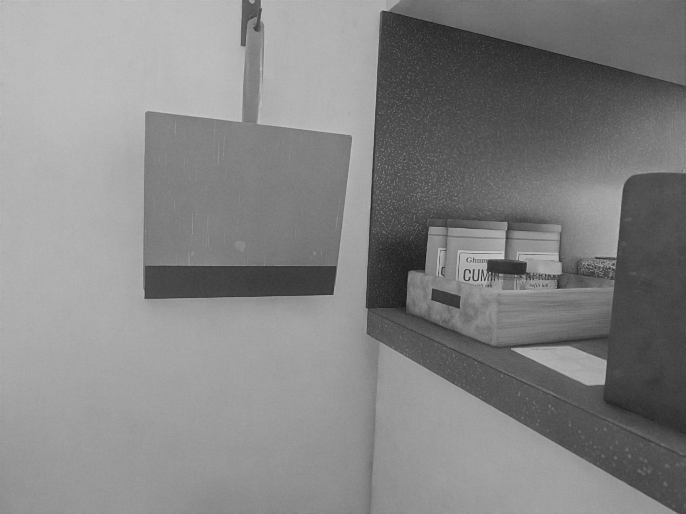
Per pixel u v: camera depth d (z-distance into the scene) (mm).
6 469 533
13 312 522
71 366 550
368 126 669
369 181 677
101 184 545
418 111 689
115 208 553
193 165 528
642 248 326
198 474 619
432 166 706
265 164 558
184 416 605
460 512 490
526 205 783
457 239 598
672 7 599
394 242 693
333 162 588
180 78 568
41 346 536
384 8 662
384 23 656
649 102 878
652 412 317
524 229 627
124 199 556
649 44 722
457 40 704
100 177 544
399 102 676
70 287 542
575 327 543
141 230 566
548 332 526
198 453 617
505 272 523
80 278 545
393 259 695
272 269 597
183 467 611
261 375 641
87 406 560
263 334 637
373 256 681
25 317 527
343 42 643
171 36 560
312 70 630
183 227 542
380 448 663
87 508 570
